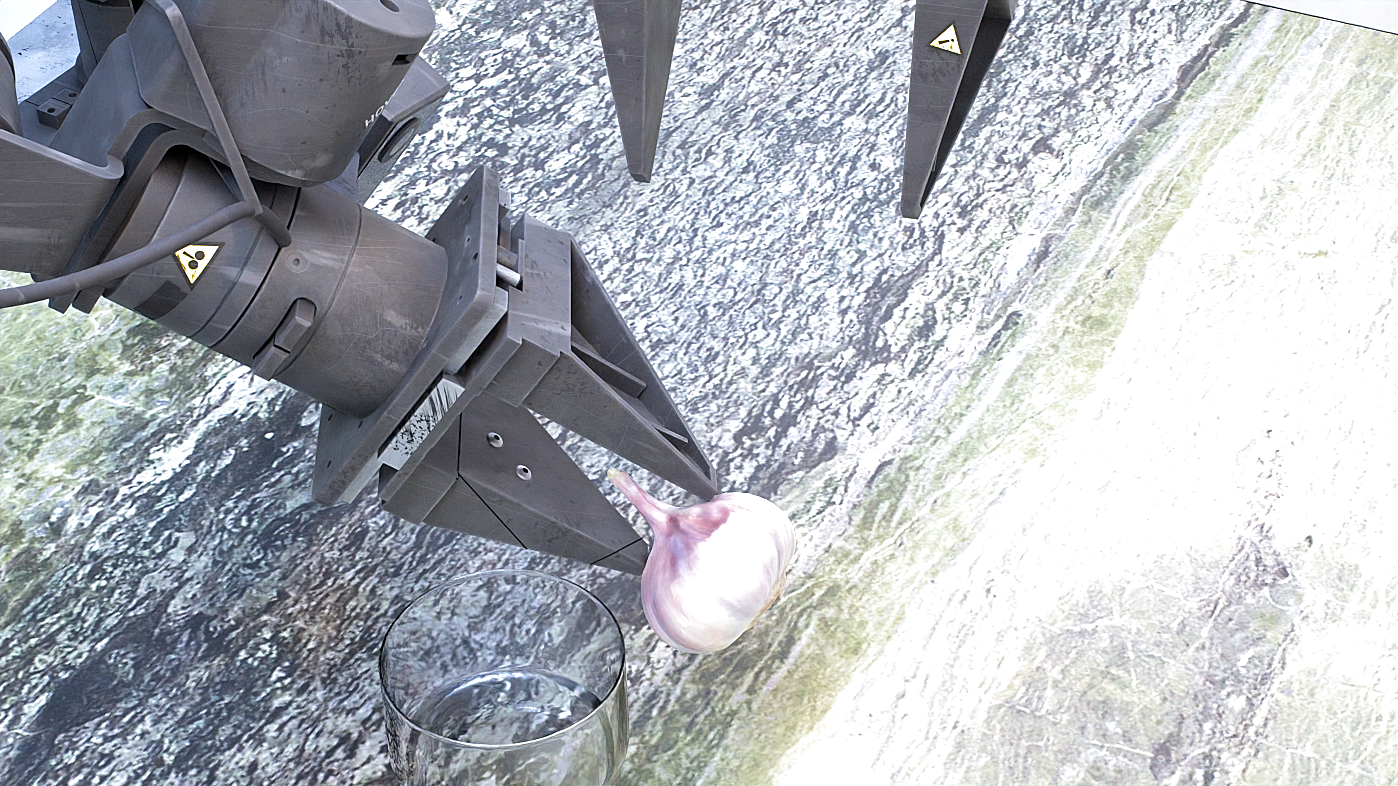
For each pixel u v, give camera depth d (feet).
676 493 3.322
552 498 2.725
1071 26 4.201
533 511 2.693
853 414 3.442
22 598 3.181
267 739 2.995
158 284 2.480
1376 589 3.174
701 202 3.824
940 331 3.579
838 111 4.011
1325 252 3.715
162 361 3.542
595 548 2.728
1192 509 3.290
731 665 3.082
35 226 2.376
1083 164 3.893
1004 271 3.686
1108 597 3.167
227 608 3.164
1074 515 3.283
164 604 3.171
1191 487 3.323
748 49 4.154
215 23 2.341
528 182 3.868
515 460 2.731
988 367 3.517
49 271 2.415
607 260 3.714
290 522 3.285
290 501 3.316
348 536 3.264
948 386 3.486
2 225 2.365
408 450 2.606
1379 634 3.113
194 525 3.282
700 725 3.007
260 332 2.523
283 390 3.491
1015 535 3.255
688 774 2.948
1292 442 3.390
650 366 2.712
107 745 2.989
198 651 3.107
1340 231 3.755
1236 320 3.593
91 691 3.057
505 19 4.232
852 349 3.550
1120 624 3.130
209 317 2.512
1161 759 2.959
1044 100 4.031
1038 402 3.458
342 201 2.577
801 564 3.217
